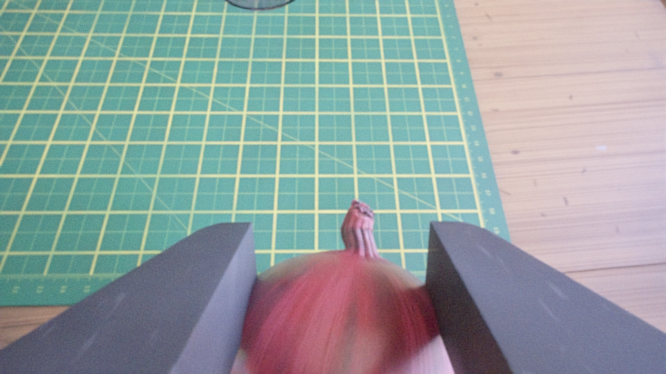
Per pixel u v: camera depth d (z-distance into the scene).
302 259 0.123
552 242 0.234
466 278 0.086
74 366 0.063
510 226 0.238
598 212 0.244
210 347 0.079
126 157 0.252
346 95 0.280
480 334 0.074
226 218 0.234
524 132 0.271
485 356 0.072
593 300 0.078
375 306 0.101
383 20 0.316
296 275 0.112
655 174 0.258
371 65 0.293
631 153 0.265
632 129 0.274
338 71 0.290
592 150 0.265
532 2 0.335
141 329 0.071
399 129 0.267
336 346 0.094
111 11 0.315
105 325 0.073
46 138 0.257
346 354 0.093
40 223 0.230
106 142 0.257
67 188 0.241
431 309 0.110
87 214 0.233
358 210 0.132
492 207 0.241
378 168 0.252
